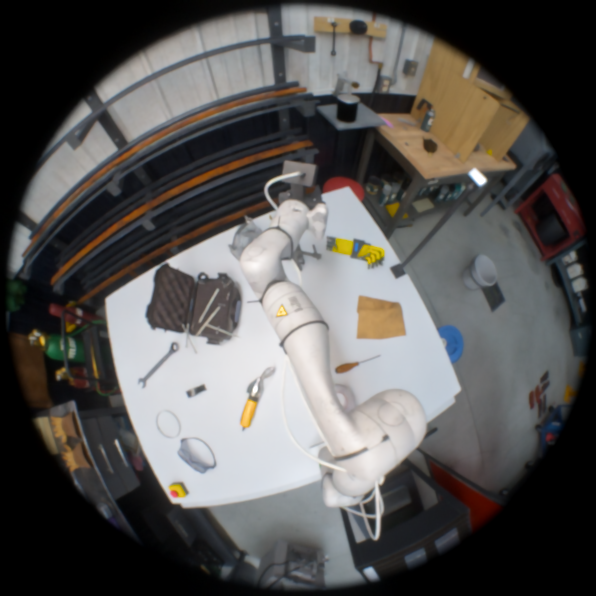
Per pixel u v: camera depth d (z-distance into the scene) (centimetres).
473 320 156.7
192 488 67.1
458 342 119.6
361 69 73.0
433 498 112.5
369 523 97.7
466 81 53.1
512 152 110.0
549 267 170.2
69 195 59.6
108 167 59.4
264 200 147.9
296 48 40.9
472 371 144.5
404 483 107.2
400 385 79.9
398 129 100.8
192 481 68.3
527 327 150.9
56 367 94.1
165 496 102.1
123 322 89.5
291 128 104.7
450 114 79.6
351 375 81.9
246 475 70.4
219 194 118.2
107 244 82.1
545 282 164.3
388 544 51.9
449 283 166.7
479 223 185.5
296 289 32.9
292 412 78.4
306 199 48.4
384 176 161.2
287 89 70.9
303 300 31.5
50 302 105.7
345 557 96.9
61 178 54.3
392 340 85.2
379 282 92.2
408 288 91.2
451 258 173.4
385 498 104.1
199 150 94.9
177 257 98.2
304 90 68.0
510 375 139.3
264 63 60.7
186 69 49.2
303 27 44.2
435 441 130.2
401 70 73.5
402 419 19.8
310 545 104.5
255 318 89.1
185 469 70.0
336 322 87.9
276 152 92.3
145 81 34.6
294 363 27.7
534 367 137.9
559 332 144.7
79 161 55.9
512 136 73.3
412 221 183.3
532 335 148.0
